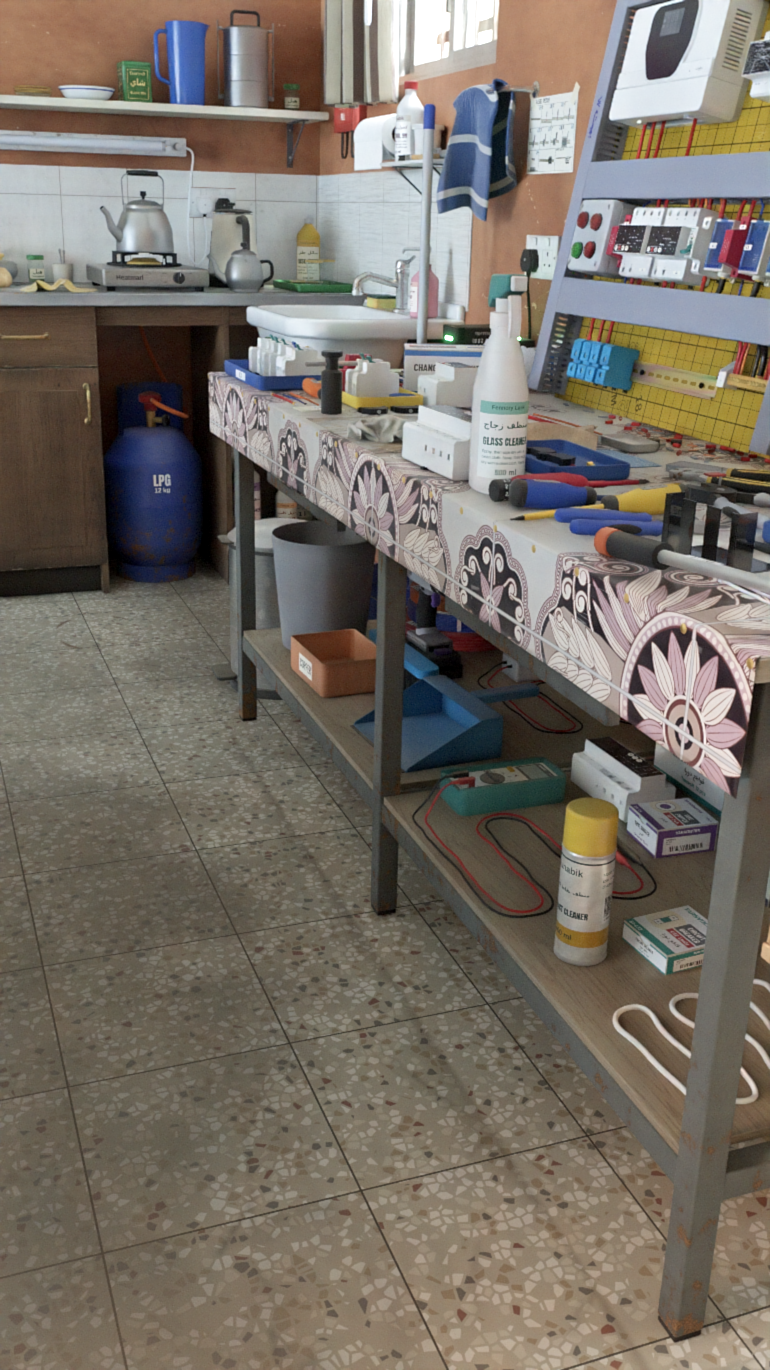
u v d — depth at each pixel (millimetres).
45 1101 1633
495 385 1493
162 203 3917
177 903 2108
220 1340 1293
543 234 2713
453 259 3149
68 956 1951
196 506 3909
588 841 1506
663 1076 1366
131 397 3912
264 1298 1345
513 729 2287
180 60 3656
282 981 1901
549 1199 1491
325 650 2583
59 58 3692
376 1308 1336
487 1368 1269
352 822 2406
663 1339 1308
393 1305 1340
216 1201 1475
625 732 2287
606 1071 1391
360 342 3092
